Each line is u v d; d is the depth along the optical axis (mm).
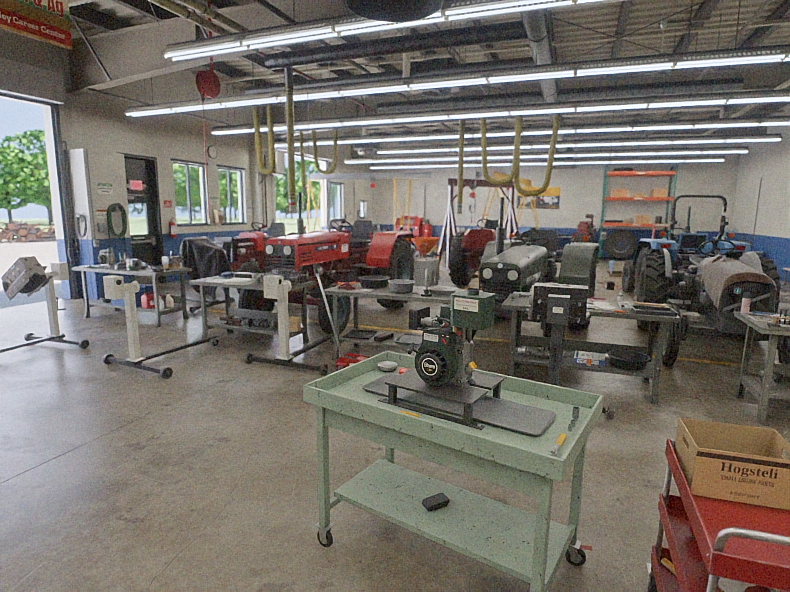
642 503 2827
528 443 1872
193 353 5765
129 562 2304
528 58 7293
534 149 19702
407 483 2564
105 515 2662
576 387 4749
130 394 4447
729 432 1896
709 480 1698
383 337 5507
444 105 10066
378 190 22526
